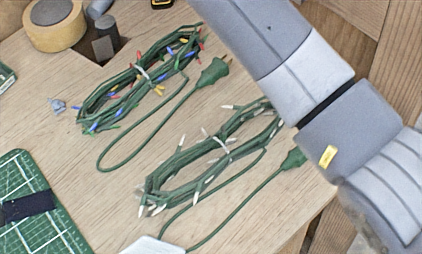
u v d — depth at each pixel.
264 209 0.664
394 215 0.341
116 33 0.803
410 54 0.657
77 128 0.743
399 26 0.642
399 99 0.732
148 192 0.662
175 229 0.652
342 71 0.393
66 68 0.808
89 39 0.838
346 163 0.378
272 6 0.399
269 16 0.397
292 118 0.403
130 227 0.655
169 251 0.622
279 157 0.706
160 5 0.865
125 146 0.723
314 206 0.663
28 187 0.686
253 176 0.691
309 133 0.390
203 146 0.695
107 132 0.737
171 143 0.723
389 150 0.371
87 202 0.676
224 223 0.650
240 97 0.763
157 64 0.804
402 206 0.341
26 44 0.844
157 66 0.802
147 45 0.827
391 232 0.342
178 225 0.655
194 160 0.706
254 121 0.739
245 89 0.771
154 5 0.865
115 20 0.790
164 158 0.710
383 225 0.343
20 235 0.646
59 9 0.807
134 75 0.777
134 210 0.668
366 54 0.793
